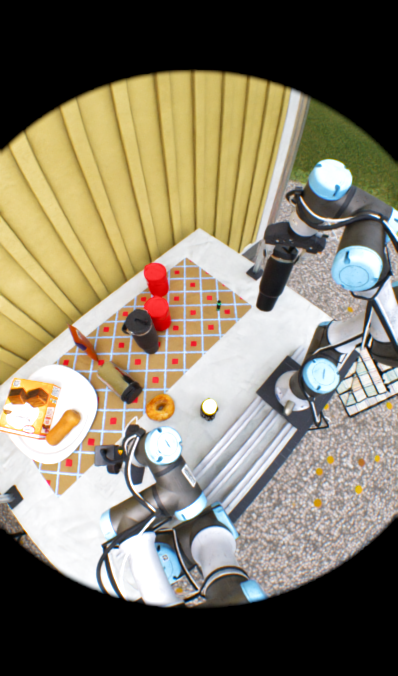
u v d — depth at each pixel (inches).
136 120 24.69
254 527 50.67
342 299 76.22
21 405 27.84
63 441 28.59
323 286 78.49
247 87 30.29
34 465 27.67
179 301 37.46
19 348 35.26
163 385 31.86
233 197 50.06
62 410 30.24
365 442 57.57
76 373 31.79
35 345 37.49
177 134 29.91
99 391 31.67
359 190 12.56
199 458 28.06
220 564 13.09
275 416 28.78
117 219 33.27
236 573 11.96
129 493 26.48
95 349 34.27
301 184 103.62
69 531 24.52
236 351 33.75
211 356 33.50
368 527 48.42
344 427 59.48
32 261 27.35
